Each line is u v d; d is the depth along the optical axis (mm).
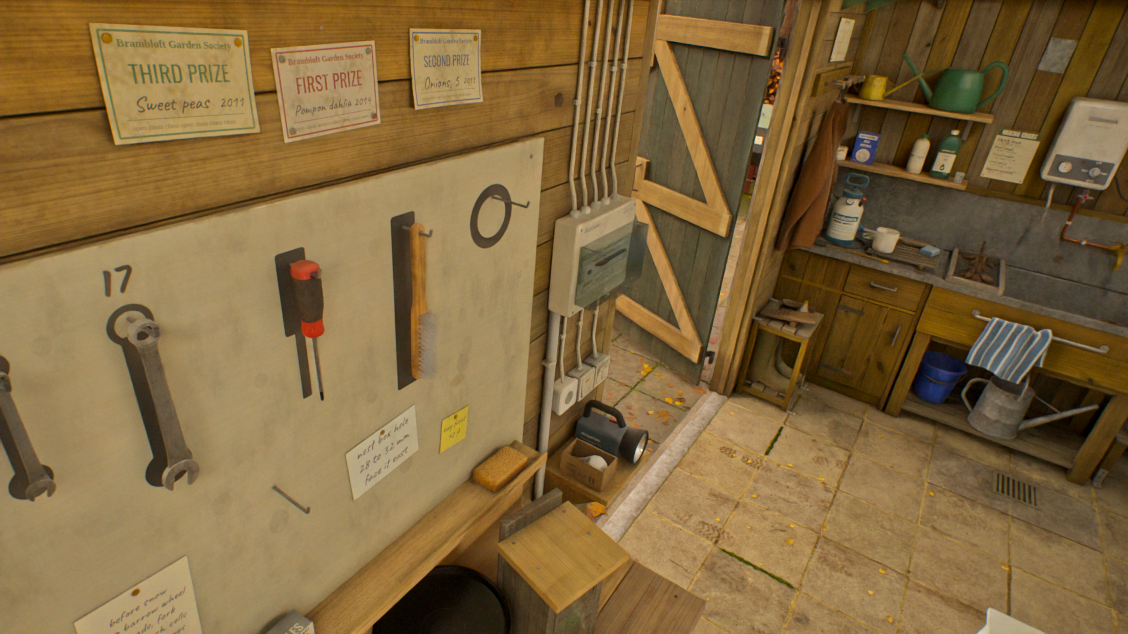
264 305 759
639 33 1363
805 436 3330
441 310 1054
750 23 2860
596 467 1599
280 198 740
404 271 947
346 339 892
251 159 710
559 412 1565
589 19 1185
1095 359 2896
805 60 2759
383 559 1121
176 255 650
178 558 773
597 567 1107
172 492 736
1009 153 3254
